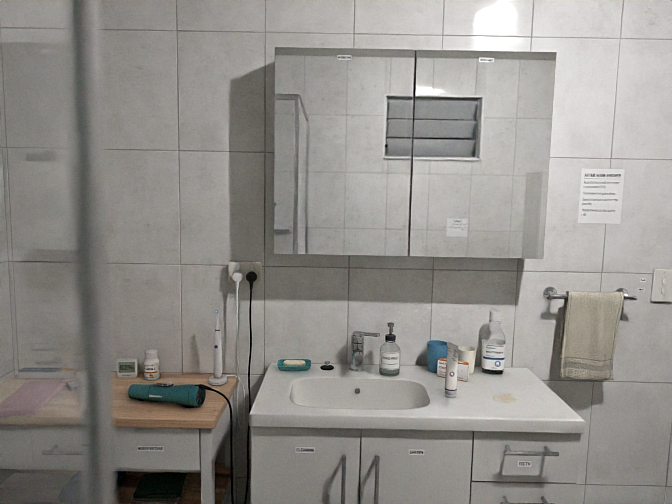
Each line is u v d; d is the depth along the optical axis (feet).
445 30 6.008
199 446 5.281
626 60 6.035
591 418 6.536
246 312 6.407
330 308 6.393
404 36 6.019
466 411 5.113
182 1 5.988
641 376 6.469
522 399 5.436
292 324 6.419
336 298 6.379
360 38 6.024
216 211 6.264
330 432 5.035
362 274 6.342
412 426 4.975
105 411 1.759
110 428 1.801
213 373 6.504
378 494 4.964
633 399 6.505
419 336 6.427
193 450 5.283
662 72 6.049
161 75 6.087
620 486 6.639
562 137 6.140
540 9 5.976
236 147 6.176
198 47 6.047
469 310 6.385
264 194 6.244
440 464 5.066
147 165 6.206
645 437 6.561
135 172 6.216
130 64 6.074
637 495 6.652
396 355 5.994
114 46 6.052
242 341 6.449
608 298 6.073
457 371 5.941
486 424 4.969
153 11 6.004
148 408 5.448
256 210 6.260
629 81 6.062
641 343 6.421
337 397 5.990
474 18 5.991
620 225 6.255
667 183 6.194
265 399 5.312
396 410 5.105
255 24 6.013
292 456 5.066
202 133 6.159
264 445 5.054
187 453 5.287
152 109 6.131
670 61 6.034
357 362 5.841
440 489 5.096
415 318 6.401
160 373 6.474
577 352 6.138
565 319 6.102
